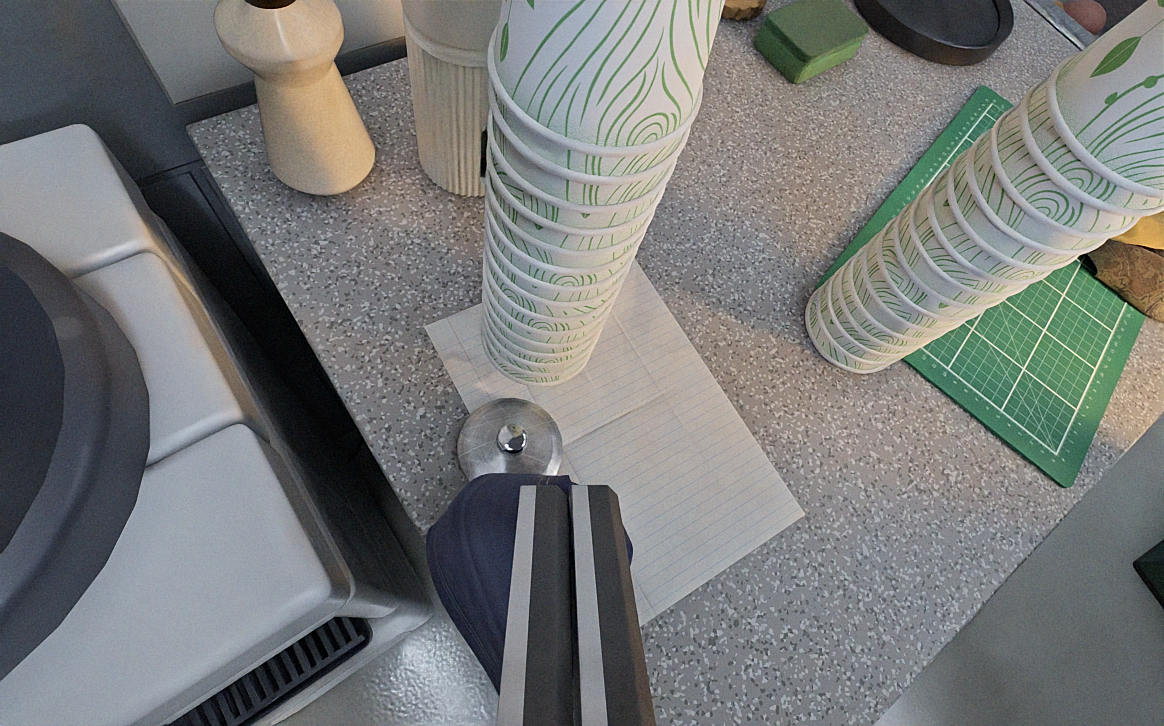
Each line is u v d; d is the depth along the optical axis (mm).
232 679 326
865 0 632
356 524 570
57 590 249
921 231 339
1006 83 638
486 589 215
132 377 293
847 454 428
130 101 425
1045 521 435
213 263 599
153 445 296
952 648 1297
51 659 256
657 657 353
